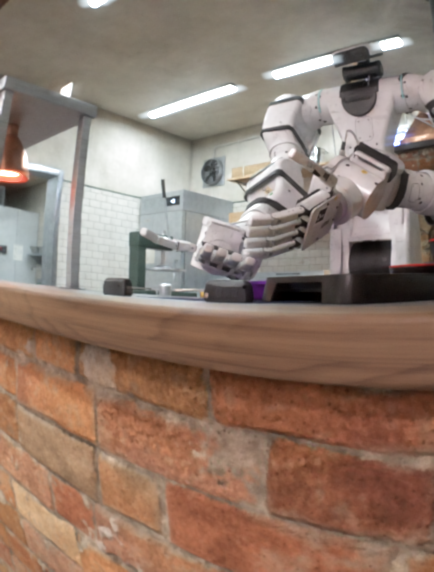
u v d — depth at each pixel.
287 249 0.717
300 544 0.307
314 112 1.346
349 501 0.295
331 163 0.829
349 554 0.282
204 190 6.020
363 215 0.818
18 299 0.517
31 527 0.564
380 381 0.253
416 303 0.447
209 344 0.328
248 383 0.366
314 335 0.283
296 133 1.310
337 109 1.306
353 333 0.269
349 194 0.765
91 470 0.470
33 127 1.366
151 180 5.649
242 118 5.509
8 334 0.635
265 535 0.326
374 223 1.261
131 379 0.446
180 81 4.497
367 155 0.848
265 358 0.300
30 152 4.298
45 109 1.228
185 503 0.379
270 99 4.965
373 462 0.296
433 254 0.664
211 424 0.385
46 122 1.330
